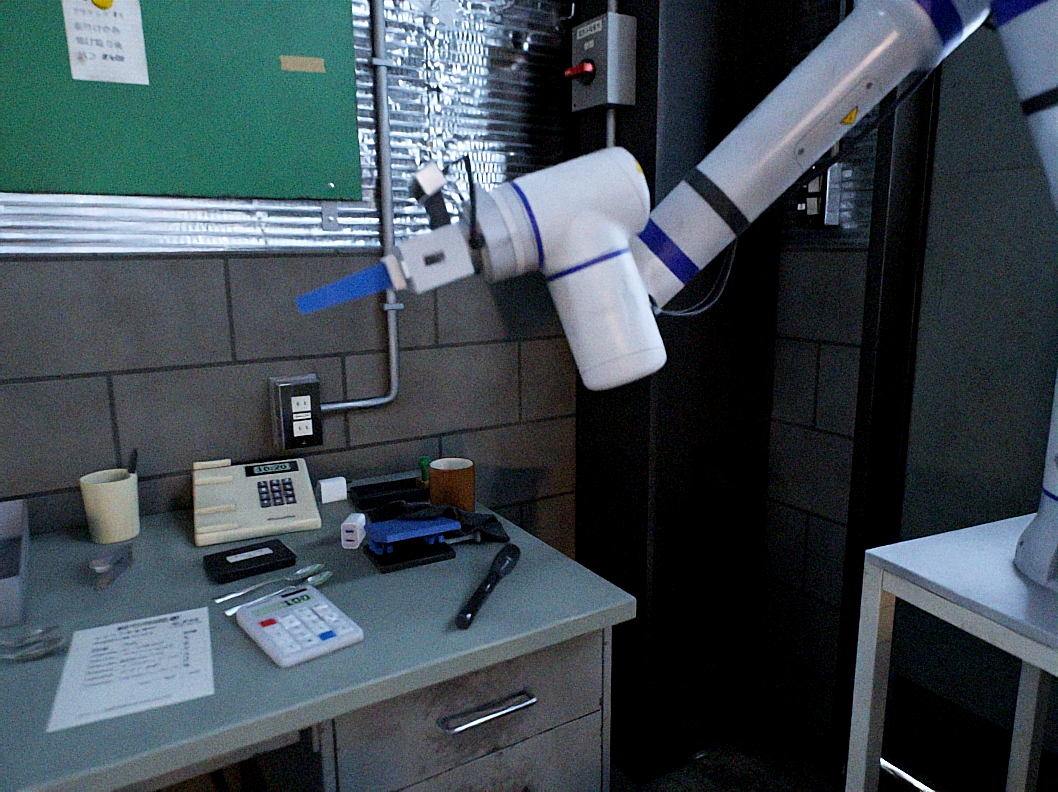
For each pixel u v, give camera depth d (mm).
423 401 1624
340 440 1540
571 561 1137
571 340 842
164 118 1268
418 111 1514
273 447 1471
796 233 1663
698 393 1812
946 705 1599
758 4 1661
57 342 1255
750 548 1858
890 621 1079
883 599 1065
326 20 1378
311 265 1453
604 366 820
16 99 1160
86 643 910
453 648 893
